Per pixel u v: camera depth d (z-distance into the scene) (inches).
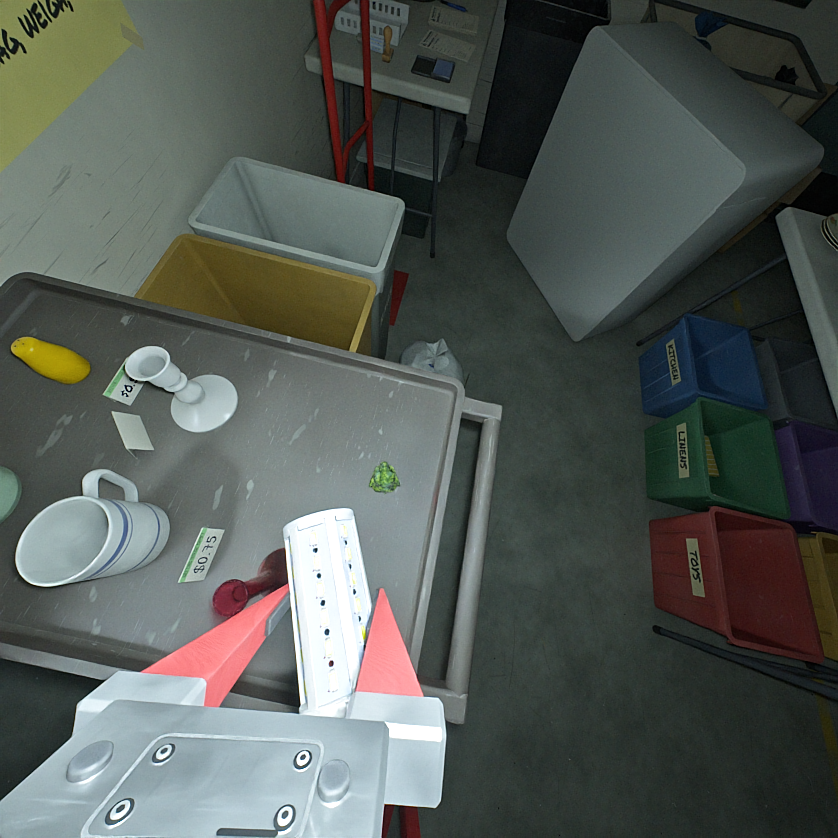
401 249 70.00
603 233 51.55
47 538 12.68
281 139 42.55
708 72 41.03
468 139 86.37
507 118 72.42
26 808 1.98
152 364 14.46
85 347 18.57
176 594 14.84
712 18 53.92
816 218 41.38
